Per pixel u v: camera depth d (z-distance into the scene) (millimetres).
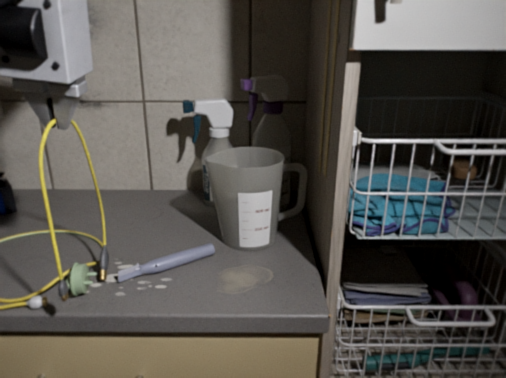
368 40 438
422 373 655
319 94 645
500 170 729
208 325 506
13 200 753
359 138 508
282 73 787
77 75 396
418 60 771
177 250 639
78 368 547
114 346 534
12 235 680
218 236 680
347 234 904
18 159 850
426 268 935
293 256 624
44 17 357
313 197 703
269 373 550
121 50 772
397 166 778
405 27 433
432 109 804
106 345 533
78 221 727
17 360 543
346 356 719
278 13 748
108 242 661
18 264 601
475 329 745
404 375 681
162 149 842
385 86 788
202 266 598
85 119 819
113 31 760
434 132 820
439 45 440
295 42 766
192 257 599
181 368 547
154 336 528
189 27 757
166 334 526
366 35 436
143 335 527
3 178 759
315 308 513
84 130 828
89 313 503
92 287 551
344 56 471
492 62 755
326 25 587
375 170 755
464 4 425
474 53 766
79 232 681
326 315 502
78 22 386
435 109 804
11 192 747
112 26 757
